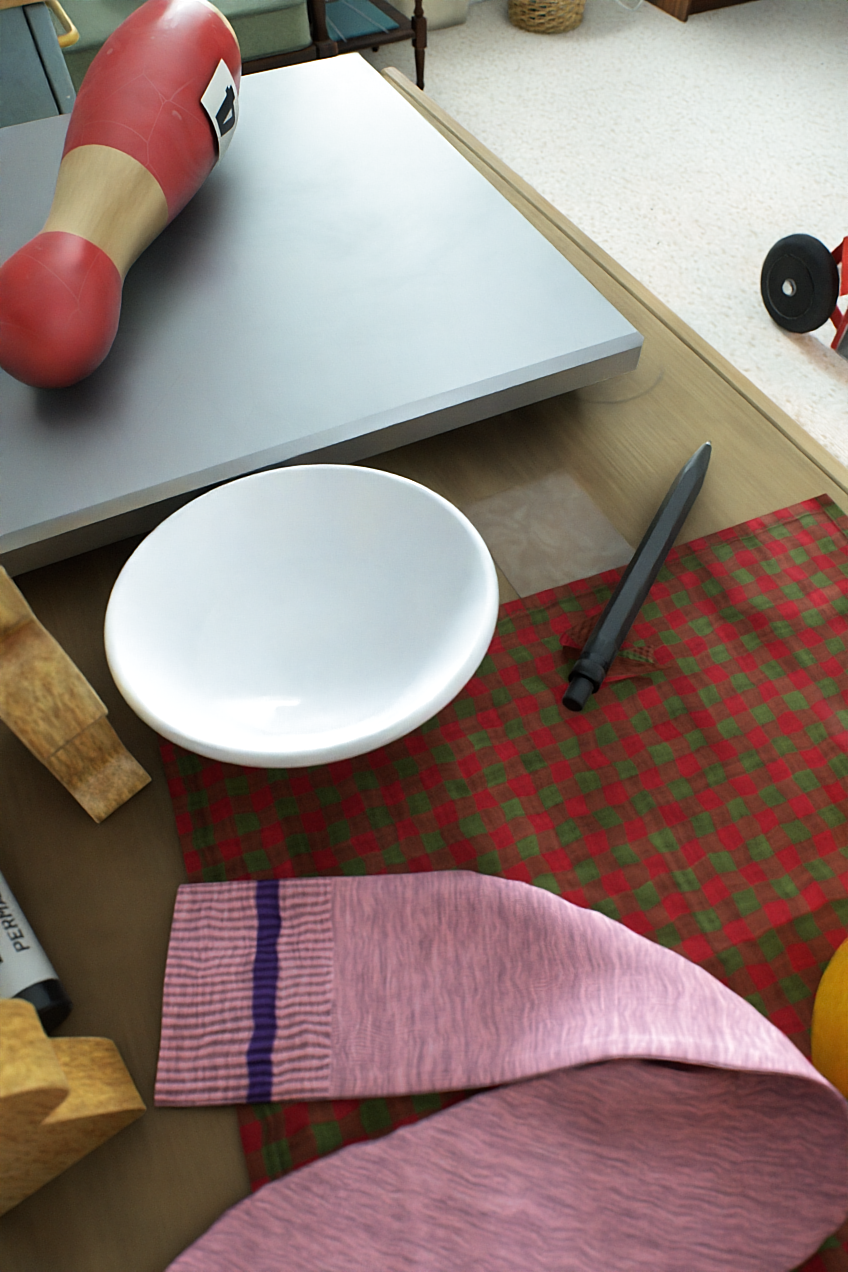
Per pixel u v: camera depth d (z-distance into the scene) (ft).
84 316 0.955
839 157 7.191
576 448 1.125
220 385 1.037
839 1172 0.621
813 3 9.119
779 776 0.851
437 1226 0.636
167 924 0.780
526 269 1.168
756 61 8.277
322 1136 0.674
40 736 0.663
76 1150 0.648
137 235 1.076
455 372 1.045
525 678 0.920
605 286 1.330
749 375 5.562
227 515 0.950
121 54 1.120
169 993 0.727
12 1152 0.561
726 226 6.578
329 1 7.909
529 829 0.823
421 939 0.756
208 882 0.797
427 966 0.744
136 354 1.073
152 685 0.806
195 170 1.165
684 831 0.819
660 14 8.946
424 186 1.296
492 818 0.830
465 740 0.878
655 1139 0.659
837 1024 0.659
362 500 0.961
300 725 0.842
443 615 0.893
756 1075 0.684
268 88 1.494
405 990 0.733
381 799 0.843
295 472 0.960
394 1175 0.655
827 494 1.070
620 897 0.783
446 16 8.660
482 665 0.931
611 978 0.704
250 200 1.279
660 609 0.971
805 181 6.964
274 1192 0.648
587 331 1.089
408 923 0.761
